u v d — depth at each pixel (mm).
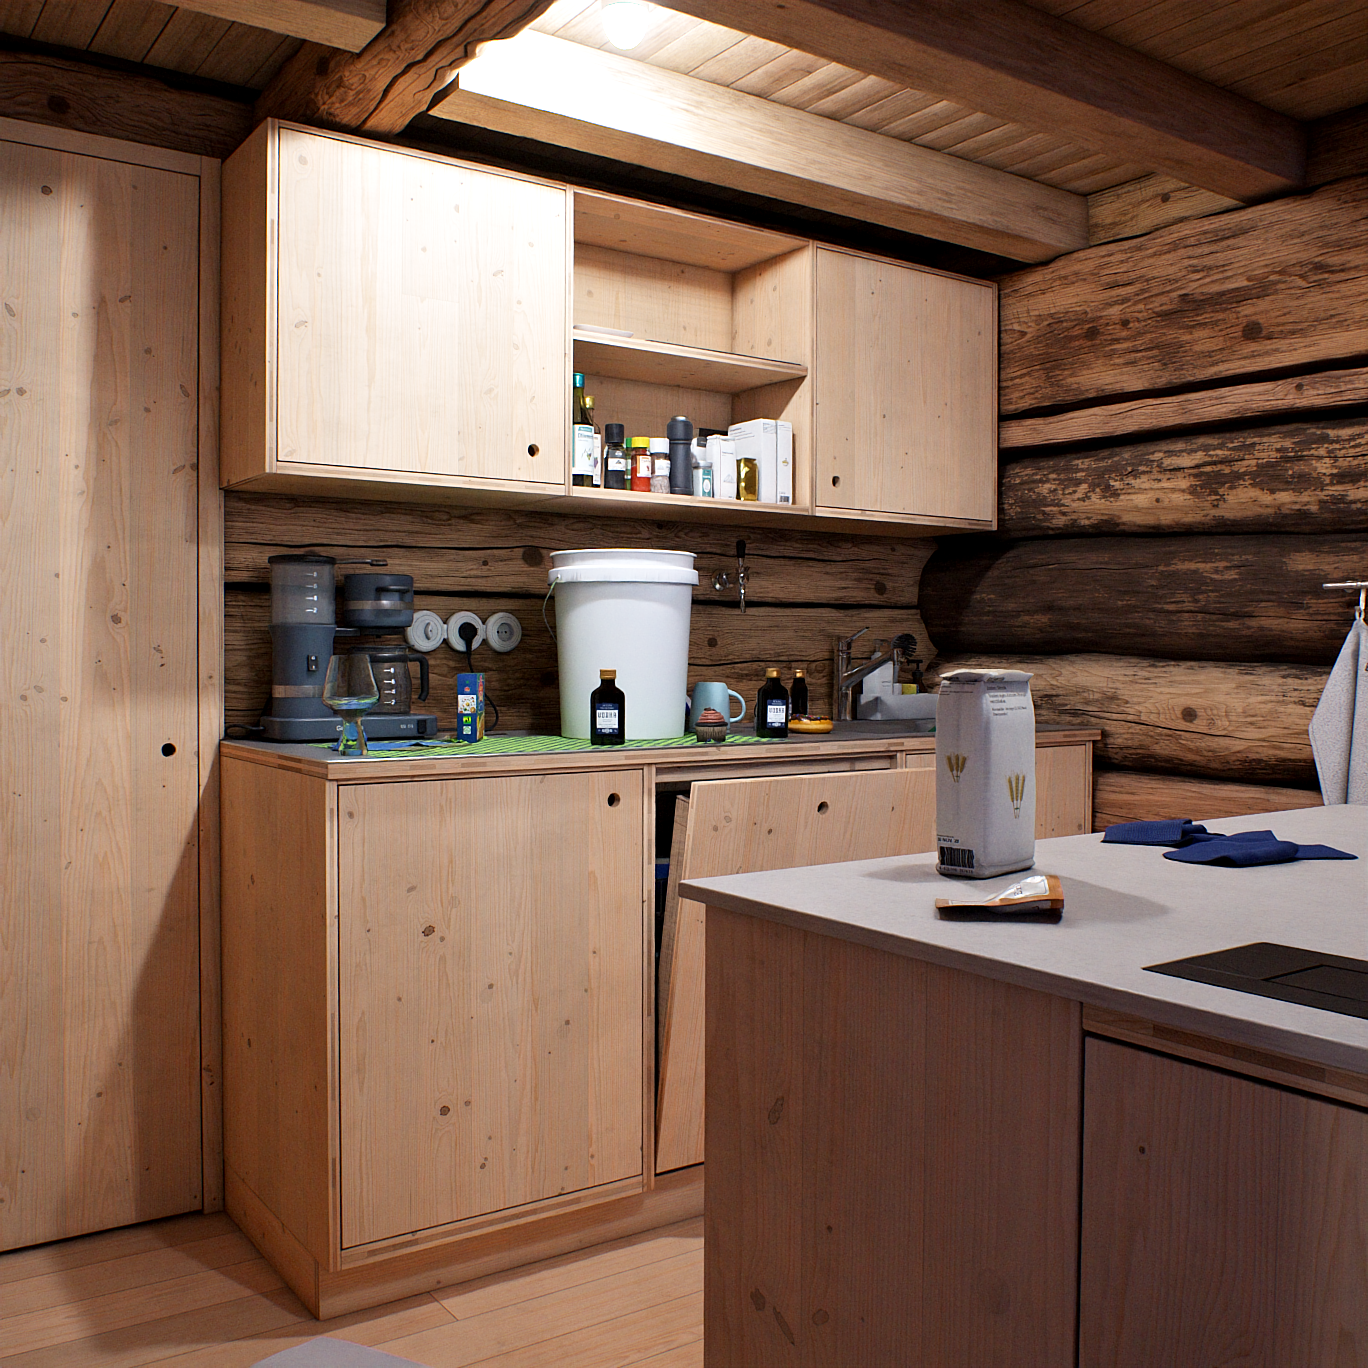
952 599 3559
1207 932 817
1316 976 702
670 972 2432
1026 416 3422
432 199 2512
